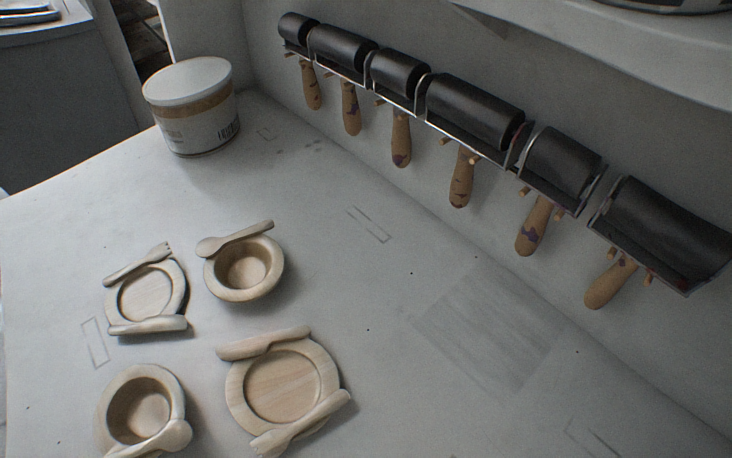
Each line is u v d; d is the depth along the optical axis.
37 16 1.203
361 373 0.408
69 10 1.361
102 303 0.453
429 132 0.494
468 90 0.355
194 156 0.667
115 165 0.664
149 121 1.818
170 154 0.683
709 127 0.228
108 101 1.506
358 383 0.400
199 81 0.603
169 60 3.020
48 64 1.246
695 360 0.321
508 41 0.331
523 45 0.321
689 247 0.233
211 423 0.358
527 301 0.471
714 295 0.279
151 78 0.623
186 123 0.608
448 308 0.467
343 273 0.503
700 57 0.117
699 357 0.316
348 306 0.469
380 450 0.347
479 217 0.502
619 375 0.389
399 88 0.409
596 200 0.342
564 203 0.335
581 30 0.146
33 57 1.203
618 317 0.380
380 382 0.401
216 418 0.363
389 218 0.572
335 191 0.611
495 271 0.506
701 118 0.230
